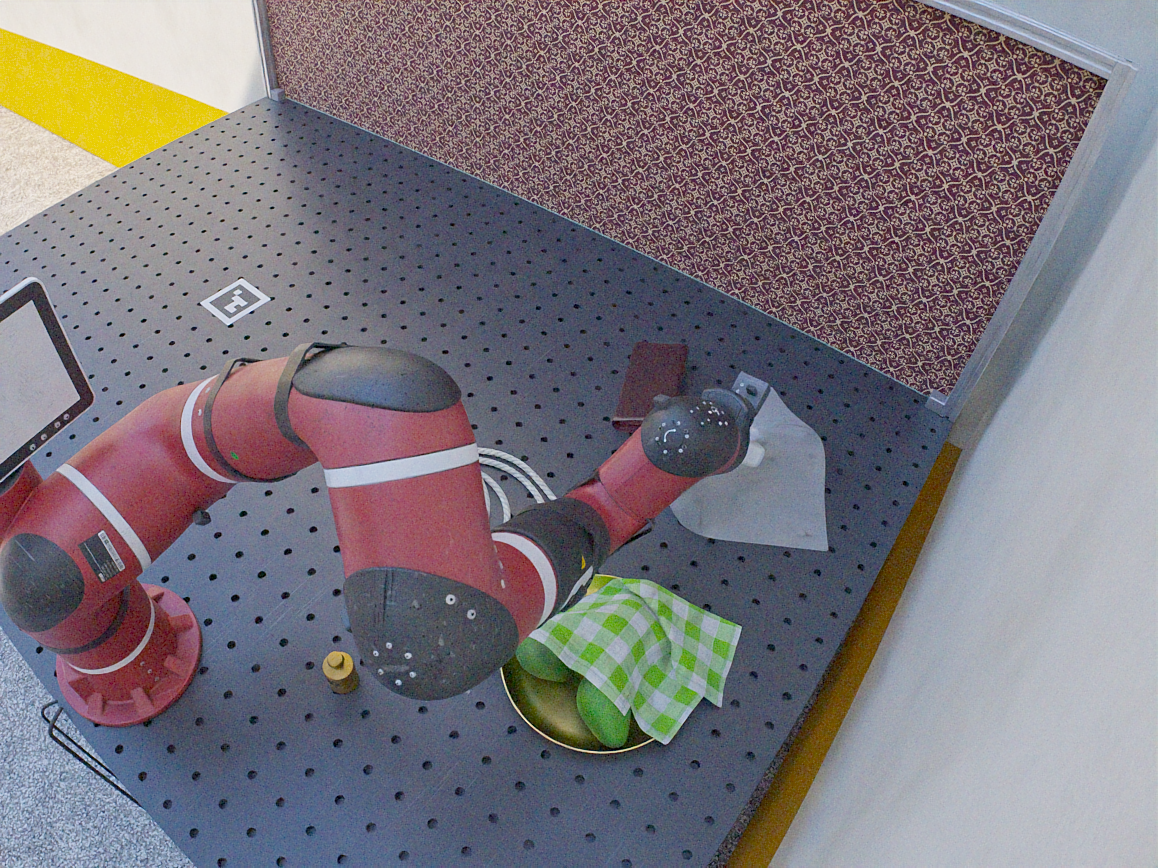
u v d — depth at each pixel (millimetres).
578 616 965
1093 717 349
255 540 1096
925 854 472
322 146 1830
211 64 2242
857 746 941
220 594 1035
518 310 1460
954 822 457
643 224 1551
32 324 621
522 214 1670
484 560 512
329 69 1827
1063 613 479
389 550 481
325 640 1005
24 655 939
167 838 1433
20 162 3127
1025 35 898
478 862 836
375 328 1404
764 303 1488
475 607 496
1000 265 1148
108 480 687
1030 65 941
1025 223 1082
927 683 768
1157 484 419
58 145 3225
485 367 1355
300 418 513
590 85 1419
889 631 1240
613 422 1271
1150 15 899
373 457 477
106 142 3000
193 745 893
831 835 778
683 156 1396
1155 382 508
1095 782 308
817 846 809
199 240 1558
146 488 705
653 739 922
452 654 487
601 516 837
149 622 896
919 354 1340
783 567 1126
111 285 1452
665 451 827
